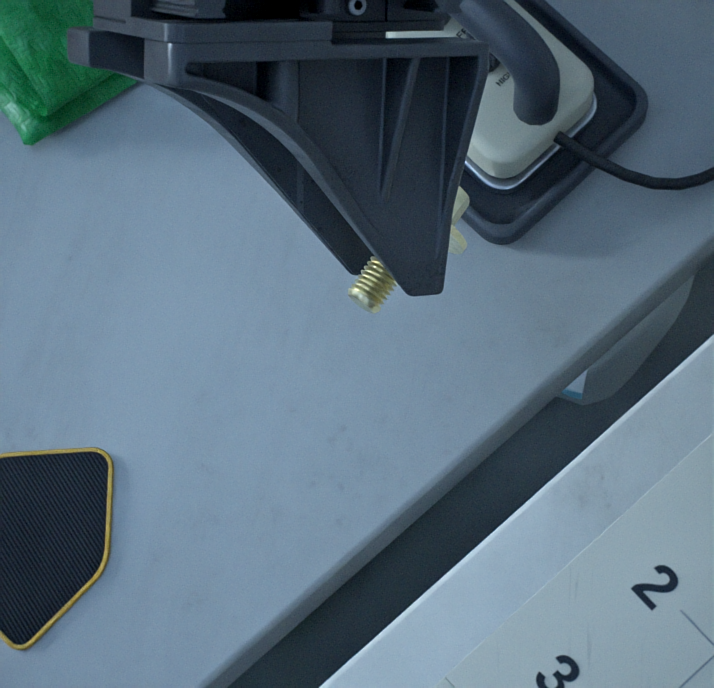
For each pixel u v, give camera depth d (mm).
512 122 868
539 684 757
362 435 863
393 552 1565
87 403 872
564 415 1596
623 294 879
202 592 843
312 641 1545
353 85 612
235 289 887
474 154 876
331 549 847
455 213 655
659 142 902
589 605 767
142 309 885
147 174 906
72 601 842
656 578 769
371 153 620
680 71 913
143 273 891
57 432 868
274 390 871
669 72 913
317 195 662
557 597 768
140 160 908
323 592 857
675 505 778
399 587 1556
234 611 840
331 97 609
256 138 649
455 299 882
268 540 850
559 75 846
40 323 885
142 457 863
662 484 781
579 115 883
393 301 882
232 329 881
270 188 902
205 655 835
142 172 907
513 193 890
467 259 887
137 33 583
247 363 875
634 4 925
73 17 894
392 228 631
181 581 845
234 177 904
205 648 836
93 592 845
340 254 669
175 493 858
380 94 617
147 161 908
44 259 895
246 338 879
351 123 615
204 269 890
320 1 599
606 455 856
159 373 875
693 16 922
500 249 888
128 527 854
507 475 1582
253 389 871
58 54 892
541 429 1593
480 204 889
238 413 868
